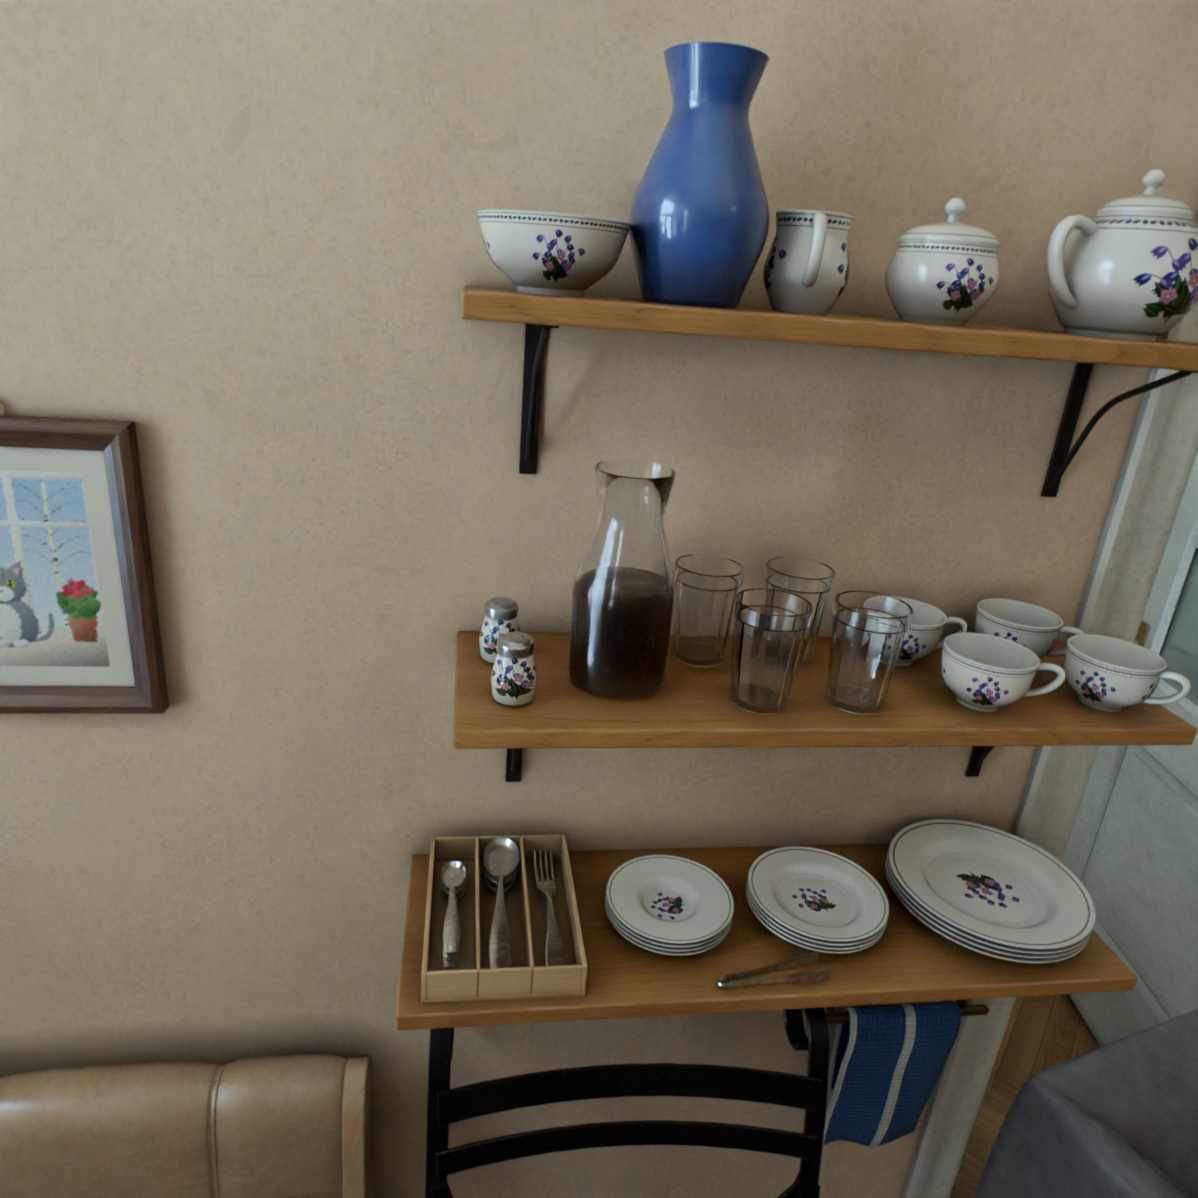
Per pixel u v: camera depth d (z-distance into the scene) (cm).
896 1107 122.8
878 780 109.5
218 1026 109.9
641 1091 106.1
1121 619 104.1
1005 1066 218.4
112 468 81.7
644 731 76.5
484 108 76.0
